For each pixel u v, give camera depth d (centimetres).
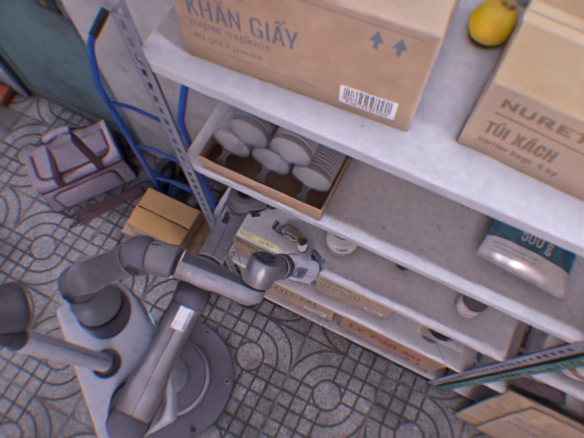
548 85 64.1
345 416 221.9
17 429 219.9
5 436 218.8
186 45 83.7
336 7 62.3
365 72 70.8
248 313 239.2
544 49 66.3
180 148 113.4
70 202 254.5
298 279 129.3
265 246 154.9
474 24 82.5
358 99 77.1
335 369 229.5
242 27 73.0
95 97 246.6
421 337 183.8
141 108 222.0
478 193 76.0
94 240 253.1
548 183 75.9
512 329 145.3
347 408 223.2
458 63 85.1
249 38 74.6
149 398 125.3
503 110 67.9
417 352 194.2
